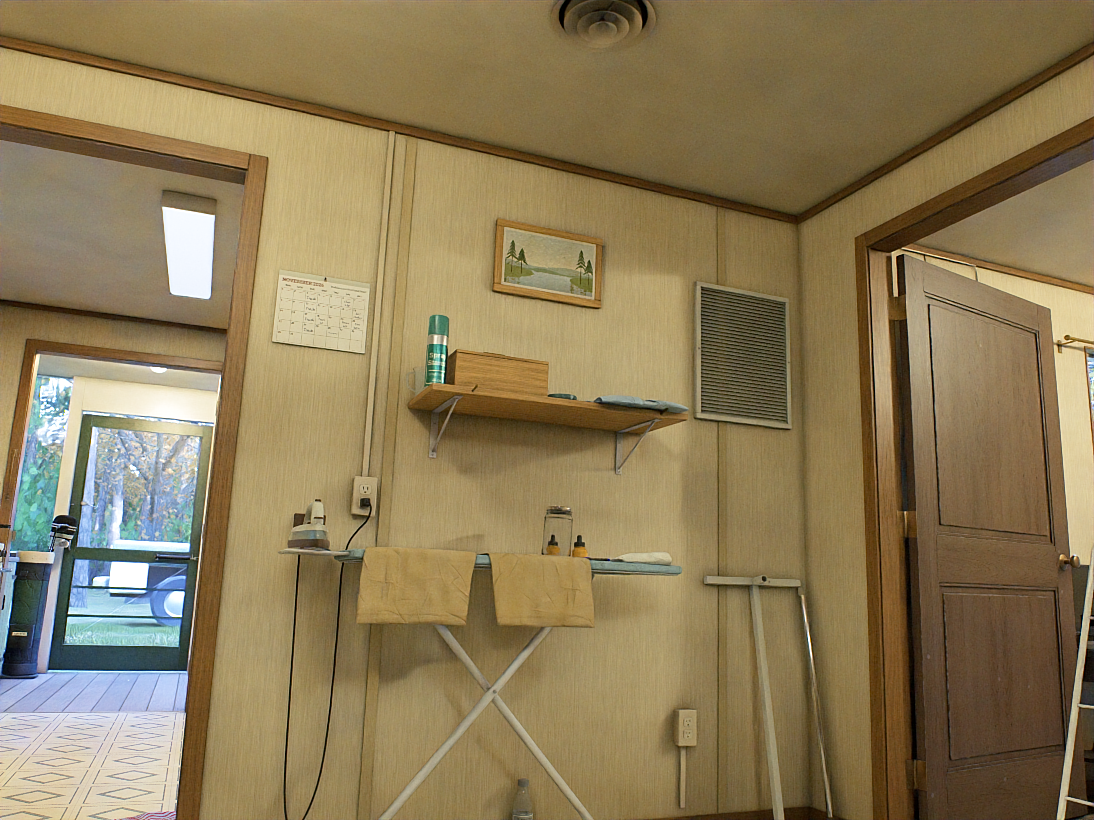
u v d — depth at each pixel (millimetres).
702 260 3249
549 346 2945
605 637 2844
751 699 3013
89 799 2962
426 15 2297
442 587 2262
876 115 2695
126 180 3331
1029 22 2222
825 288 3259
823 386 3210
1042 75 2423
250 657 2424
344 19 2324
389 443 2672
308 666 2478
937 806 2728
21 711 4674
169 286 4564
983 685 2957
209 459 7146
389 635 2580
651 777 2822
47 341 4939
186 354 5231
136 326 5148
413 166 2859
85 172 3272
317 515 2302
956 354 3158
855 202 3148
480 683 2466
